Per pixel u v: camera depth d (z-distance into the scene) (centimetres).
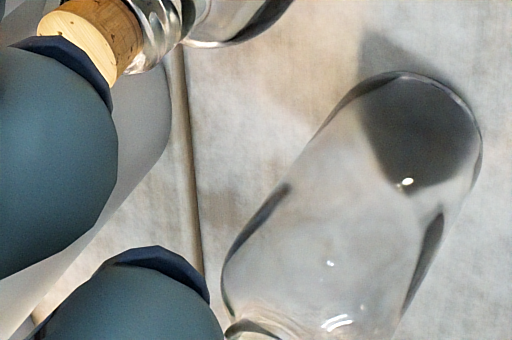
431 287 29.8
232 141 31.3
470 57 25.5
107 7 17.3
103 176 12.3
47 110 11.9
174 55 31.2
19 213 11.8
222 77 30.3
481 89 25.7
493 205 27.2
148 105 30.3
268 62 29.1
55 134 11.9
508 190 26.7
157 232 35.2
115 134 12.7
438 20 25.5
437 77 26.3
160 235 35.2
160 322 12.7
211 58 30.1
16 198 11.8
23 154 11.7
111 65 17.1
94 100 12.5
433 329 30.6
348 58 27.5
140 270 13.6
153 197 34.5
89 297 13.1
